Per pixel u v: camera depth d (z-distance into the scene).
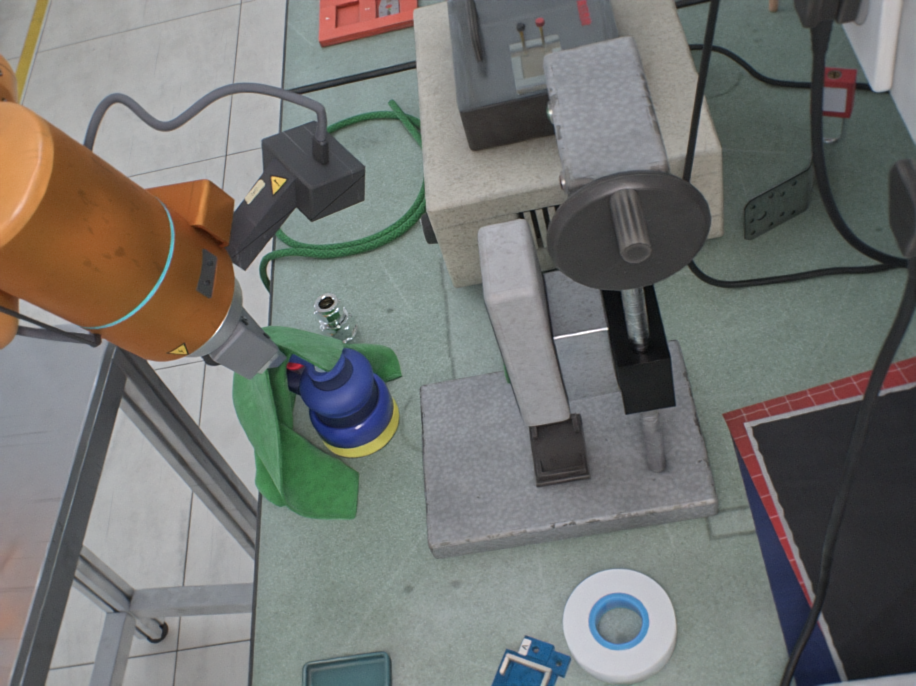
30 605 0.912
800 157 1.039
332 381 0.899
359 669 0.826
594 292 0.731
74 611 1.838
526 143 0.958
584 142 0.580
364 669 0.825
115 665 1.605
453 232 0.961
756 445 0.861
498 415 0.900
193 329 0.705
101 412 1.058
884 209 0.978
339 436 0.923
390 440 0.952
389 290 1.059
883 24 0.476
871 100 1.062
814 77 0.547
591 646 0.780
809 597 0.780
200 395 2.063
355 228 1.122
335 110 1.246
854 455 0.557
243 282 2.219
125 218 0.628
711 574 0.811
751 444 0.864
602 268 0.580
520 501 0.847
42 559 0.937
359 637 0.846
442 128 0.996
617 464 0.847
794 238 0.982
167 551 1.867
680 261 0.577
